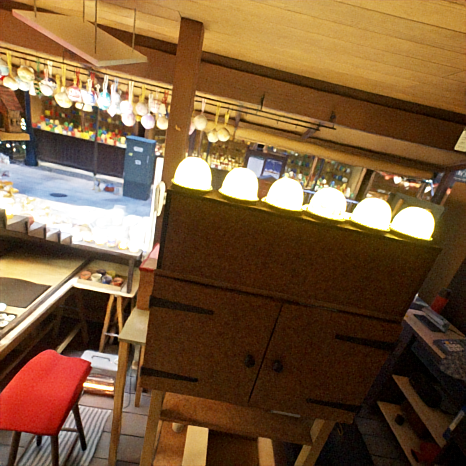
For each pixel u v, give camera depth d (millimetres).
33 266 1827
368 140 2288
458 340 1755
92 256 2057
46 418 1092
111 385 1830
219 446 1564
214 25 1154
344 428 2026
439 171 2528
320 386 878
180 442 1544
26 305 1477
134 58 1190
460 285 2096
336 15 857
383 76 1300
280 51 1278
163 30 1370
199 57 1241
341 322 785
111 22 1444
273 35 1115
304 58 1297
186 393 902
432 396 1798
